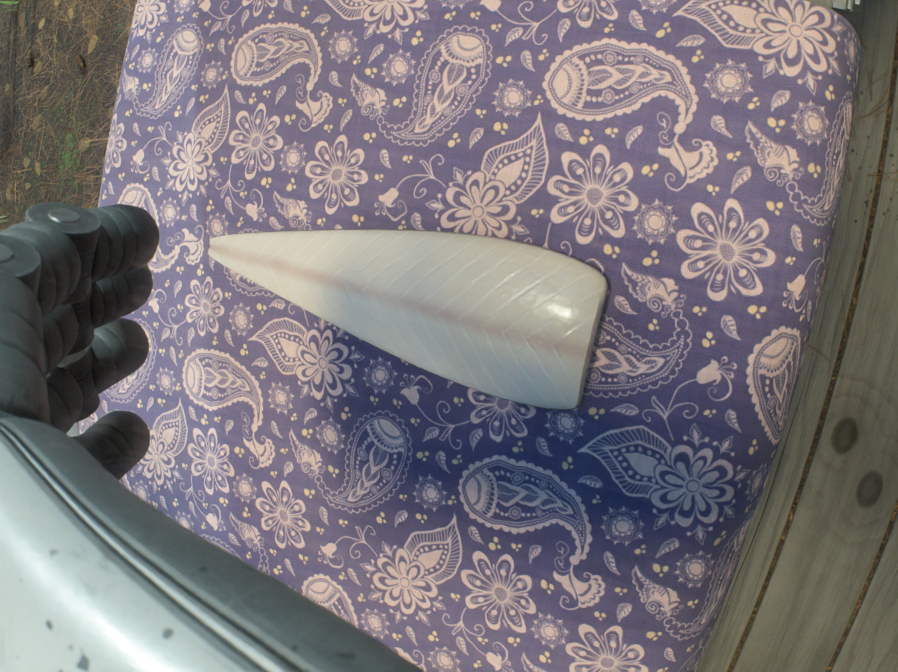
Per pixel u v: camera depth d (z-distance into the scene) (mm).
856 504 791
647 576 256
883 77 736
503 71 273
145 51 363
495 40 274
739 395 240
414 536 308
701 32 232
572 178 265
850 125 244
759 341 236
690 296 245
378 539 317
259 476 347
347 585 327
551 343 258
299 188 322
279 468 340
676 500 250
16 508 60
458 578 299
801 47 217
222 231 346
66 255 126
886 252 757
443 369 286
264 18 326
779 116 223
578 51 259
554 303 256
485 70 277
